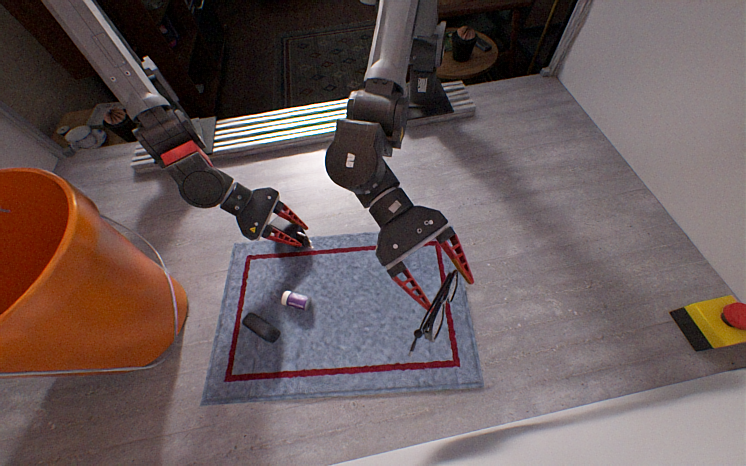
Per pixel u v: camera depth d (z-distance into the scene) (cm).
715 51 49.8
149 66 59.9
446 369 49.4
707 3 49.6
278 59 243.7
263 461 44.8
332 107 79.6
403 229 38.1
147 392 50.2
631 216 62.6
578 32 75.9
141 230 66.5
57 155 77.9
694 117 54.5
